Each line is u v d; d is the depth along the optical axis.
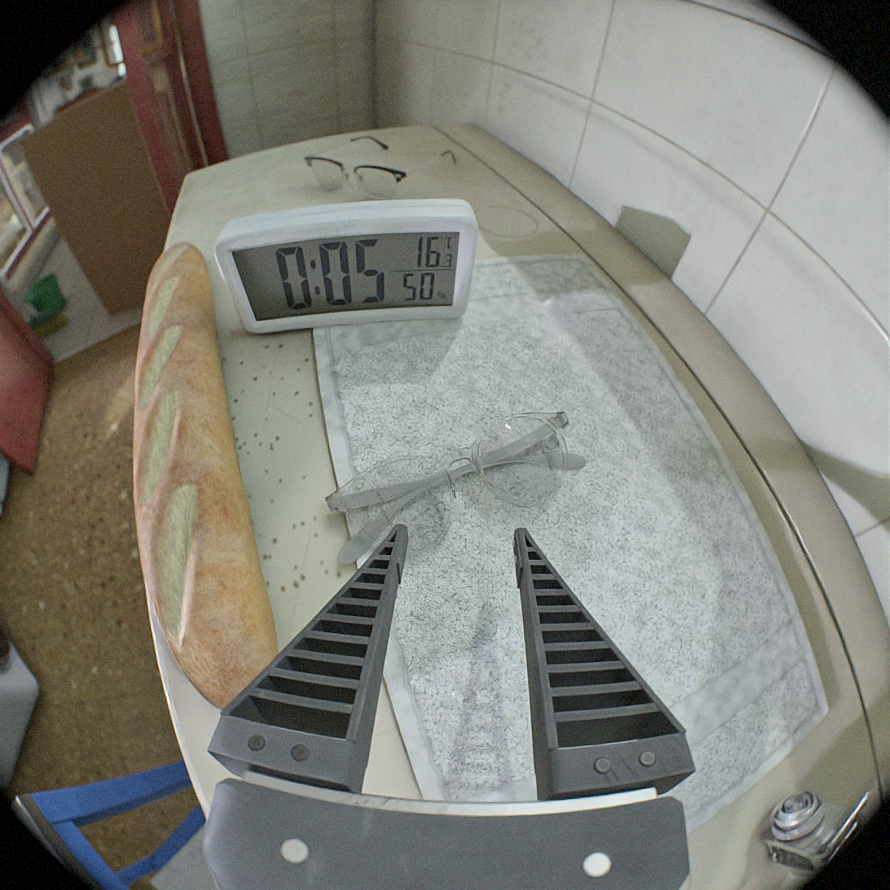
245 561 0.173
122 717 0.678
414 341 0.274
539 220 0.380
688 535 0.216
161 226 1.108
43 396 1.078
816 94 0.122
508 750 0.159
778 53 0.124
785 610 0.192
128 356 1.222
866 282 0.164
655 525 0.218
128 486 0.982
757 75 0.154
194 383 0.203
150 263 1.216
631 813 0.060
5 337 0.846
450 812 0.073
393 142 0.486
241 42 0.620
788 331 0.248
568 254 0.343
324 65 0.785
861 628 0.186
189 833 0.432
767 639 0.184
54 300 1.290
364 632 0.124
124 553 0.888
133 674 0.740
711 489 0.232
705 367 0.292
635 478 0.232
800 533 0.223
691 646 0.184
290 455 0.231
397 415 0.244
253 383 0.256
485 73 0.459
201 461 0.180
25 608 0.751
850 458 0.219
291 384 0.257
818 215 0.179
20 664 0.623
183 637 0.140
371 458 0.229
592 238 0.372
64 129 0.611
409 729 0.162
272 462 0.229
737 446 0.255
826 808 0.102
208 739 0.151
